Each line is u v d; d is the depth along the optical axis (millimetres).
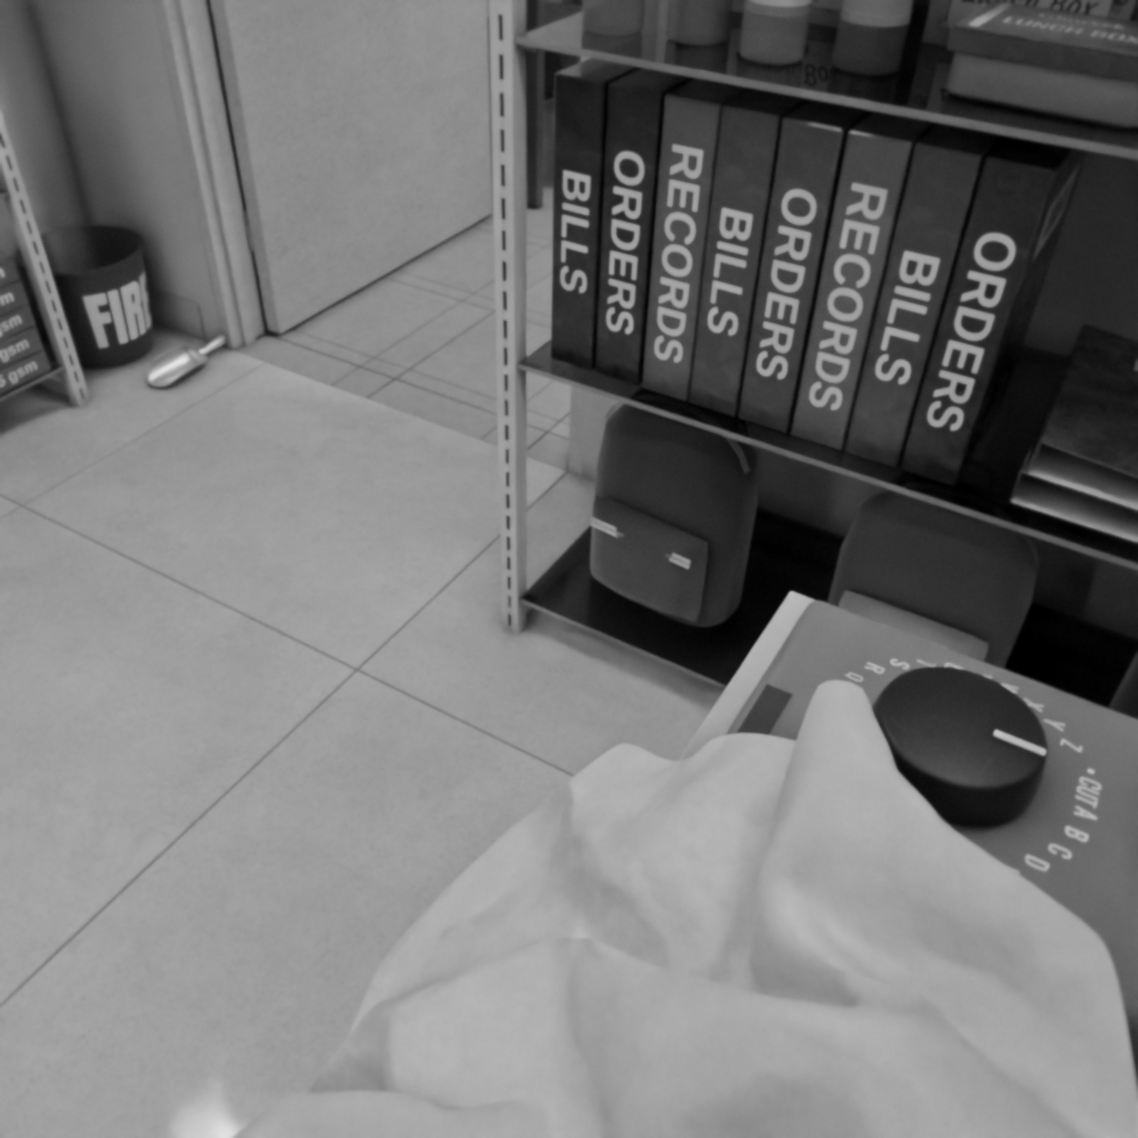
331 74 2323
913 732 305
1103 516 1163
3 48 2136
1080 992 210
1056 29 963
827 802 247
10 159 1900
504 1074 265
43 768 1487
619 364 1354
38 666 1639
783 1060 202
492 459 2107
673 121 1136
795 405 1272
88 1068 1169
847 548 1419
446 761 1515
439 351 2442
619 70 1192
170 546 1873
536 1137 252
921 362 1141
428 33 2552
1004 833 298
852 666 348
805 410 1248
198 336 2456
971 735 305
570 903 325
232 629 1713
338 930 1306
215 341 2383
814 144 1072
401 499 1997
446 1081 264
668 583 1542
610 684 1640
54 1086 1154
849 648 354
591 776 344
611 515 1557
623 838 308
